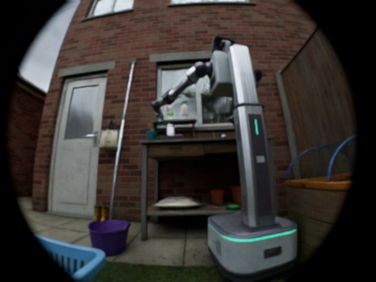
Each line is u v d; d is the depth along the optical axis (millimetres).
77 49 2412
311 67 1390
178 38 2304
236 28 2291
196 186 1805
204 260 905
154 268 824
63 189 1973
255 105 849
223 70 1022
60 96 2285
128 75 2206
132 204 1802
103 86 2298
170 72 2388
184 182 1824
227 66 1035
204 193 1782
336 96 1118
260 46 2189
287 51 2148
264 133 819
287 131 1859
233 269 633
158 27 2385
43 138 2077
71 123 2507
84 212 1896
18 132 2765
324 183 592
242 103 841
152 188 1831
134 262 855
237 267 625
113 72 2237
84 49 2396
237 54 940
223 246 698
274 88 2022
